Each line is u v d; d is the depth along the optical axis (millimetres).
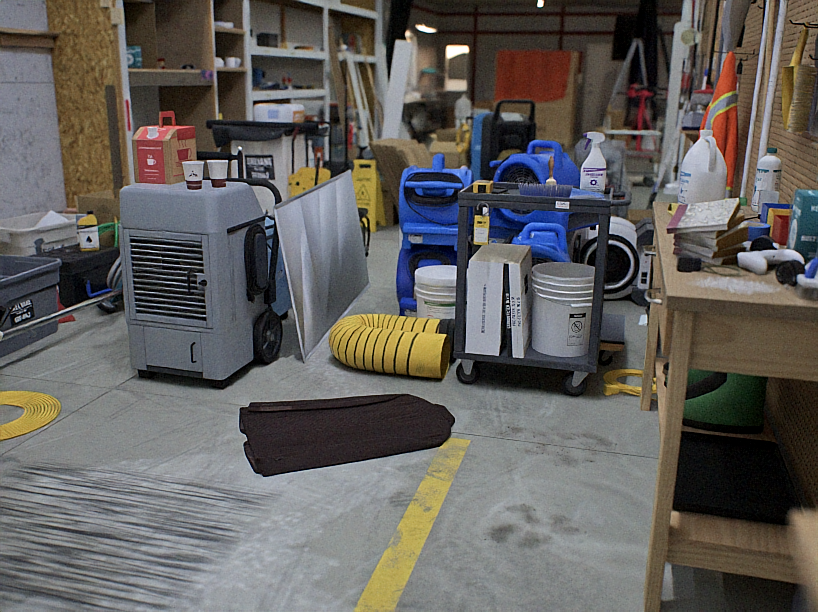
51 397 3374
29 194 6700
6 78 6344
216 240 3296
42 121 6774
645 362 3306
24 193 6643
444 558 2310
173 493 2639
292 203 3910
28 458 2859
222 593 2138
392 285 5287
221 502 2589
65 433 3060
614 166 7013
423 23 18456
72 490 2647
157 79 7202
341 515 2525
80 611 2057
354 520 2498
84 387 3505
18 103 6491
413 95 16100
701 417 2658
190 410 3287
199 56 8168
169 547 2340
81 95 6826
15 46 6407
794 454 2629
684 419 2687
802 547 647
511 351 3462
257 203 3609
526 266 3622
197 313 3434
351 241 4918
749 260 2056
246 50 8809
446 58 19939
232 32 8463
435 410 3273
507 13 19244
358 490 2678
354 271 4911
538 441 3061
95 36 6649
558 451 2982
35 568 2231
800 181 2911
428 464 2865
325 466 2834
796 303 1785
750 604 2130
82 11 6621
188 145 3591
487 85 19854
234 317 3503
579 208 3232
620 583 2209
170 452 2922
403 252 4472
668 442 1953
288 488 2683
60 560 2269
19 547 2327
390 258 6061
